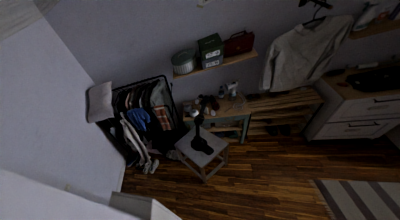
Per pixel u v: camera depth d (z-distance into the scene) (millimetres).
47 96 1662
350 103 1316
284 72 1430
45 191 271
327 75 1474
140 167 2812
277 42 1244
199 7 1343
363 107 1324
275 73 1445
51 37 1817
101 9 1546
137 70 2057
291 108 1770
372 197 1374
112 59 2008
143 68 2008
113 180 2583
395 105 1246
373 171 1466
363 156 1557
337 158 1639
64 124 1818
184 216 1991
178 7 1380
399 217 1249
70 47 2011
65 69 1948
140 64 1969
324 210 1463
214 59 1414
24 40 1514
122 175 2845
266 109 1715
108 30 1705
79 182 1906
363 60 1375
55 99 1750
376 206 1334
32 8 1597
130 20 1566
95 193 2141
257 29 1374
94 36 1804
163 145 2504
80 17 1661
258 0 1218
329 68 1492
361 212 1352
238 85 1880
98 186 2218
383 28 1066
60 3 1593
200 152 1796
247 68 1683
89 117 2083
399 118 1323
